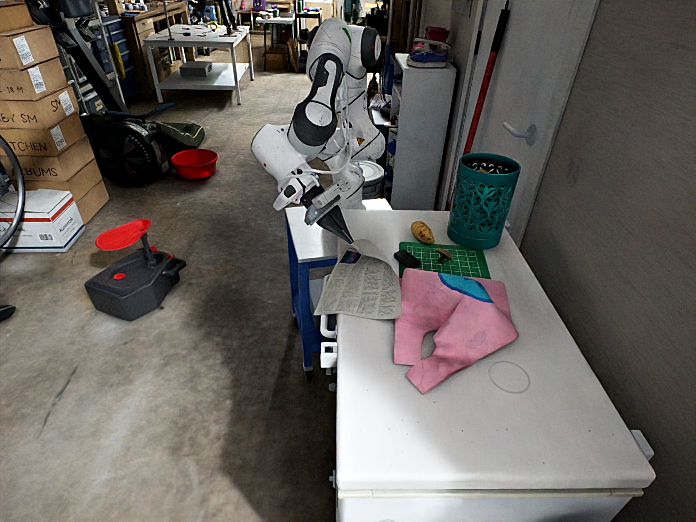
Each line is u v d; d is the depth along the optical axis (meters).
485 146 1.778
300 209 1.769
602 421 0.763
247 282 2.427
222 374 1.894
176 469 1.542
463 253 1.183
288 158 0.991
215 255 2.635
